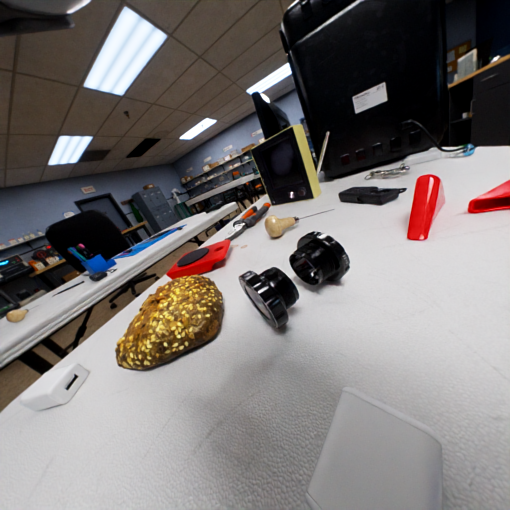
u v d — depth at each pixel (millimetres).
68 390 126
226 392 94
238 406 85
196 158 6787
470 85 1591
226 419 81
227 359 114
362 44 352
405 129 402
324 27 360
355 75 386
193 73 2512
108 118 2704
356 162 487
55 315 392
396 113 393
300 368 91
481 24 2689
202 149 6487
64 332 1688
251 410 81
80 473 78
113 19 1374
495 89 1208
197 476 64
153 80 2321
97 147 3422
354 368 81
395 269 127
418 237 144
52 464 85
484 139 1425
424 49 319
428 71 334
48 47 1361
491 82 1222
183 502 59
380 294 113
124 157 4535
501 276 88
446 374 64
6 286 2967
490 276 91
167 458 73
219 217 951
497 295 81
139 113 2952
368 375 76
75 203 4163
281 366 96
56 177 3809
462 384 60
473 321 76
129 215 5383
